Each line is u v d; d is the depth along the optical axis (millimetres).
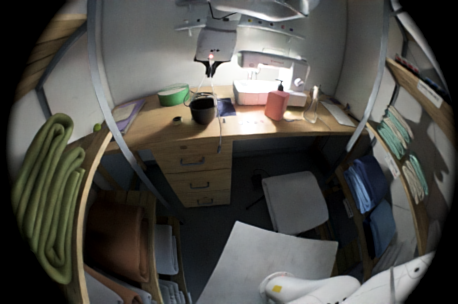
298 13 95
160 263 572
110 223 371
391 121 267
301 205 594
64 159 109
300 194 632
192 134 513
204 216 1028
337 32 471
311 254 322
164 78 749
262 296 230
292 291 140
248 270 309
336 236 654
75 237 73
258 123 571
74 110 305
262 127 553
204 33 216
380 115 489
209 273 709
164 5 321
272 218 584
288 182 669
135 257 301
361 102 669
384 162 499
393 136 266
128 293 139
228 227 975
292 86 636
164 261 589
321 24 461
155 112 635
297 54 717
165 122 569
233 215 1044
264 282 268
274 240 376
